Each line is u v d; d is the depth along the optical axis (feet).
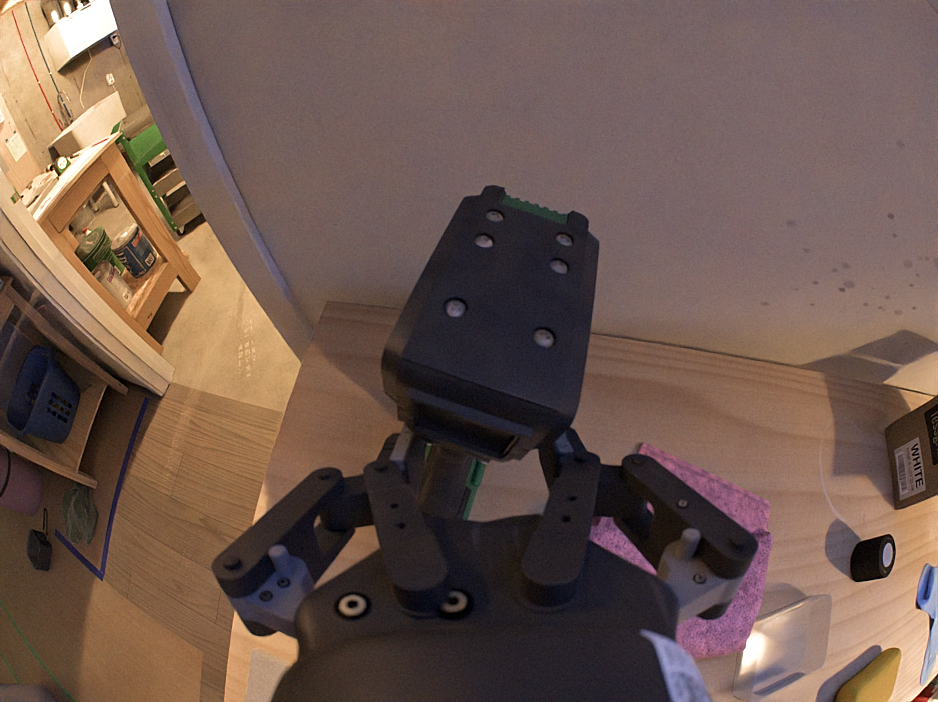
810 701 0.464
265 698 0.637
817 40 0.312
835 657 0.535
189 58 0.580
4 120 2.454
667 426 1.101
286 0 0.492
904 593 0.536
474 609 0.210
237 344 4.365
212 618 2.671
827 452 0.991
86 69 4.370
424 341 0.383
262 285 1.380
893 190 0.468
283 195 1.018
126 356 3.262
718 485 0.973
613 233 0.969
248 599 0.223
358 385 1.192
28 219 1.564
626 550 0.830
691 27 0.438
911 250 0.563
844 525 0.824
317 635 0.182
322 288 1.422
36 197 2.233
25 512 2.579
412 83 0.687
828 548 0.796
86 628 2.129
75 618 2.145
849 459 0.958
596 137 0.732
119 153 2.767
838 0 0.196
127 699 1.739
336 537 0.367
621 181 0.819
